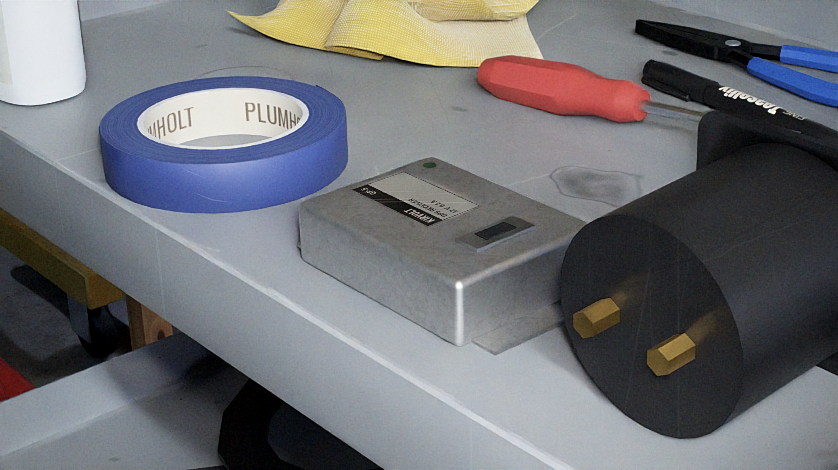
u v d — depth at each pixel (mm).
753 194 464
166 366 1047
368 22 818
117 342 2165
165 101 710
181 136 723
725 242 445
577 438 480
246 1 948
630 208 463
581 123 739
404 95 781
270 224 635
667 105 707
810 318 457
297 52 850
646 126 733
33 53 759
